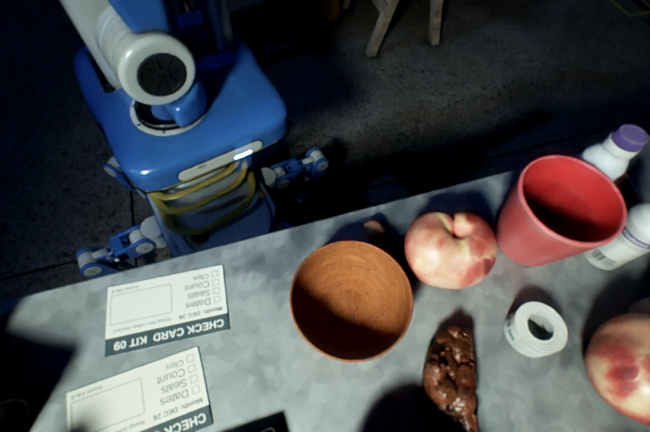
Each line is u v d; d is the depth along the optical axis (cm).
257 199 99.9
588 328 39.8
